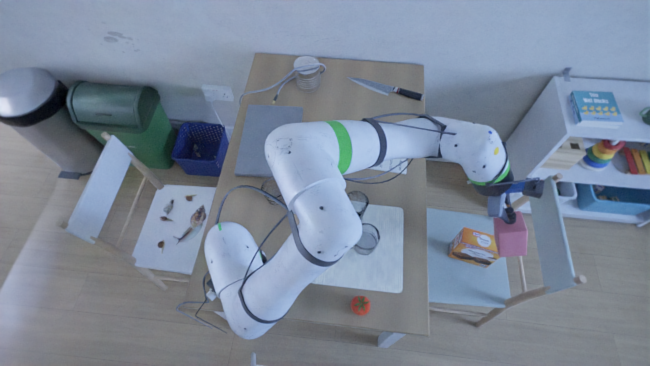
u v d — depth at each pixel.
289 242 0.737
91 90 1.832
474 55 1.576
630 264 1.949
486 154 0.867
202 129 2.208
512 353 1.750
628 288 1.890
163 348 1.774
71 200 2.156
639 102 1.519
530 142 1.740
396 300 1.153
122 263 1.974
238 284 0.936
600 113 1.444
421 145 0.926
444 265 1.495
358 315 1.132
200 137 2.275
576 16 1.378
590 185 1.936
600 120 1.428
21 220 2.100
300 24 1.538
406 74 1.608
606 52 1.497
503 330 1.798
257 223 1.280
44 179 2.225
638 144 1.827
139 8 1.564
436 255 1.515
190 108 2.115
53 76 2.012
